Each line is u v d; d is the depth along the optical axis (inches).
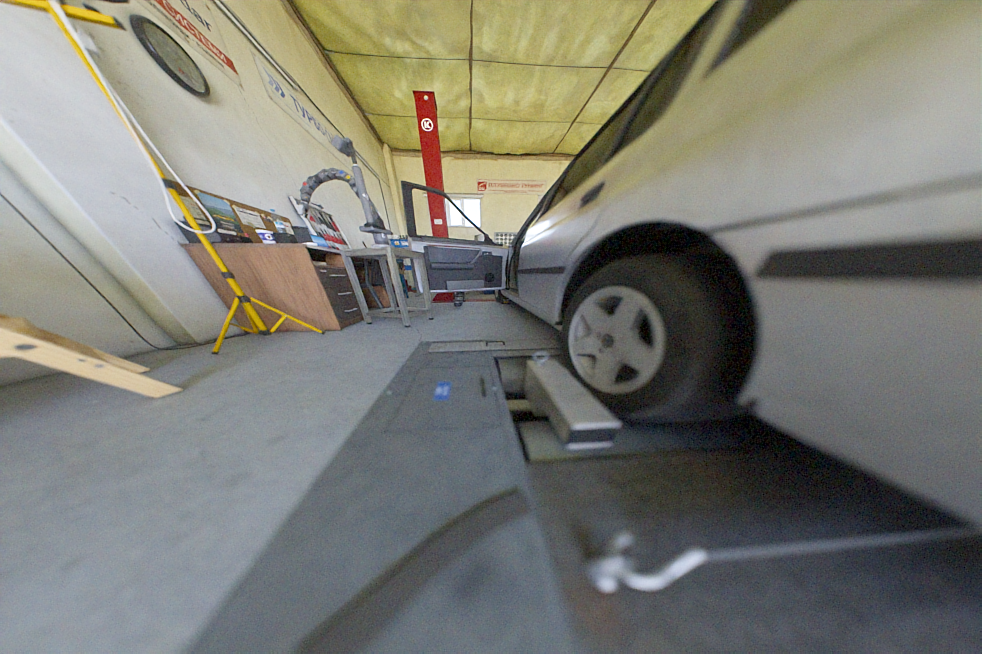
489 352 43.14
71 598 10.31
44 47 33.43
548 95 132.18
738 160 11.51
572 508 14.03
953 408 6.79
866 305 7.99
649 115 33.30
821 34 9.45
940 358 6.85
